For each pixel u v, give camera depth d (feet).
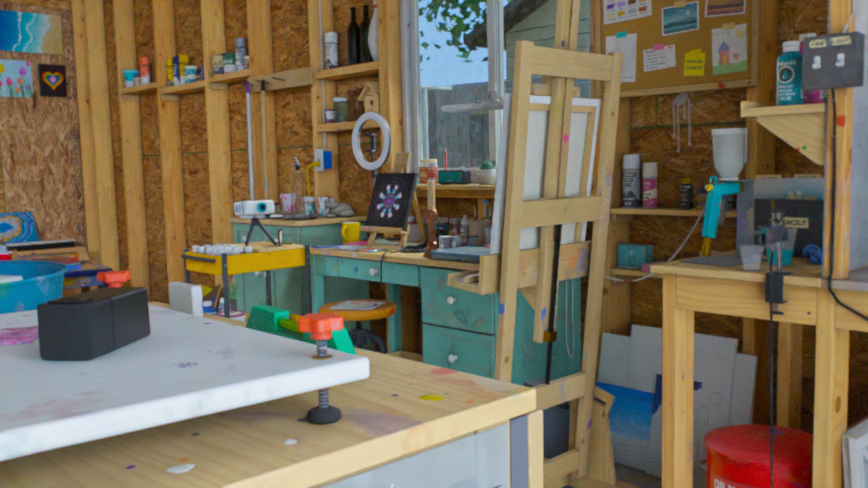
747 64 8.845
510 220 7.077
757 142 8.901
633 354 10.073
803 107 5.806
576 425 8.607
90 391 1.685
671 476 6.894
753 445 6.703
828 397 5.904
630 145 10.556
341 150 14.905
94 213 22.782
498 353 7.313
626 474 9.679
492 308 9.495
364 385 2.267
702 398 9.256
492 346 9.532
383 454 1.837
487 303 9.501
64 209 22.280
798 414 8.520
